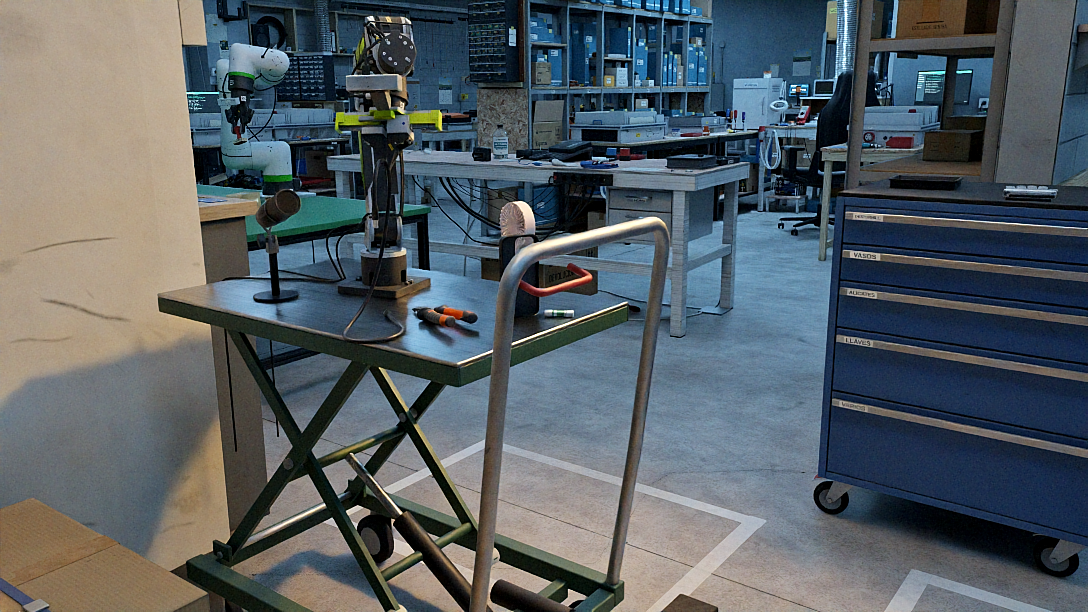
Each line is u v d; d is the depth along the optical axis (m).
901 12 2.786
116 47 1.851
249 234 3.211
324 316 1.640
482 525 1.394
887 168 2.864
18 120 1.722
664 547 2.390
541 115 7.159
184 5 2.035
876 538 2.436
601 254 6.670
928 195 2.227
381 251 1.578
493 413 1.335
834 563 2.309
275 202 1.671
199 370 2.102
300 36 11.970
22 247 1.757
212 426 2.151
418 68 13.781
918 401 2.303
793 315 4.826
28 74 1.726
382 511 2.268
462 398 3.558
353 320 1.544
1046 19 2.434
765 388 3.652
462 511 1.974
